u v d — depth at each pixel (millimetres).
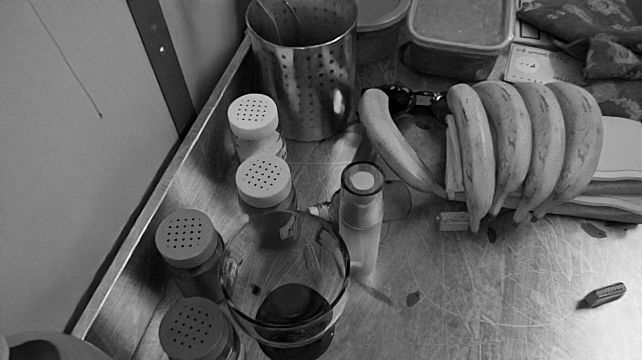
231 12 611
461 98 451
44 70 342
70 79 369
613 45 546
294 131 548
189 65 539
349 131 569
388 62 636
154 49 464
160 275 443
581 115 435
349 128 572
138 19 430
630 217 472
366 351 421
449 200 509
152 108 486
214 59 594
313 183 527
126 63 431
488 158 421
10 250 346
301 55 459
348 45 479
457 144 472
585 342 419
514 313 436
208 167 495
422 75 620
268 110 465
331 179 530
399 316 439
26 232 358
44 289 389
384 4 600
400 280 459
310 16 549
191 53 537
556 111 431
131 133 461
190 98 554
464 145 430
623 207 463
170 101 513
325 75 485
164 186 426
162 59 481
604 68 540
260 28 527
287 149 556
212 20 568
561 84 477
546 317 433
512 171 422
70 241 408
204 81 582
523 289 449
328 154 550
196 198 483
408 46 654
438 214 500
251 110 465
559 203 439
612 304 438
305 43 580
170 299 455
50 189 373
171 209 437
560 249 472
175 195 439
